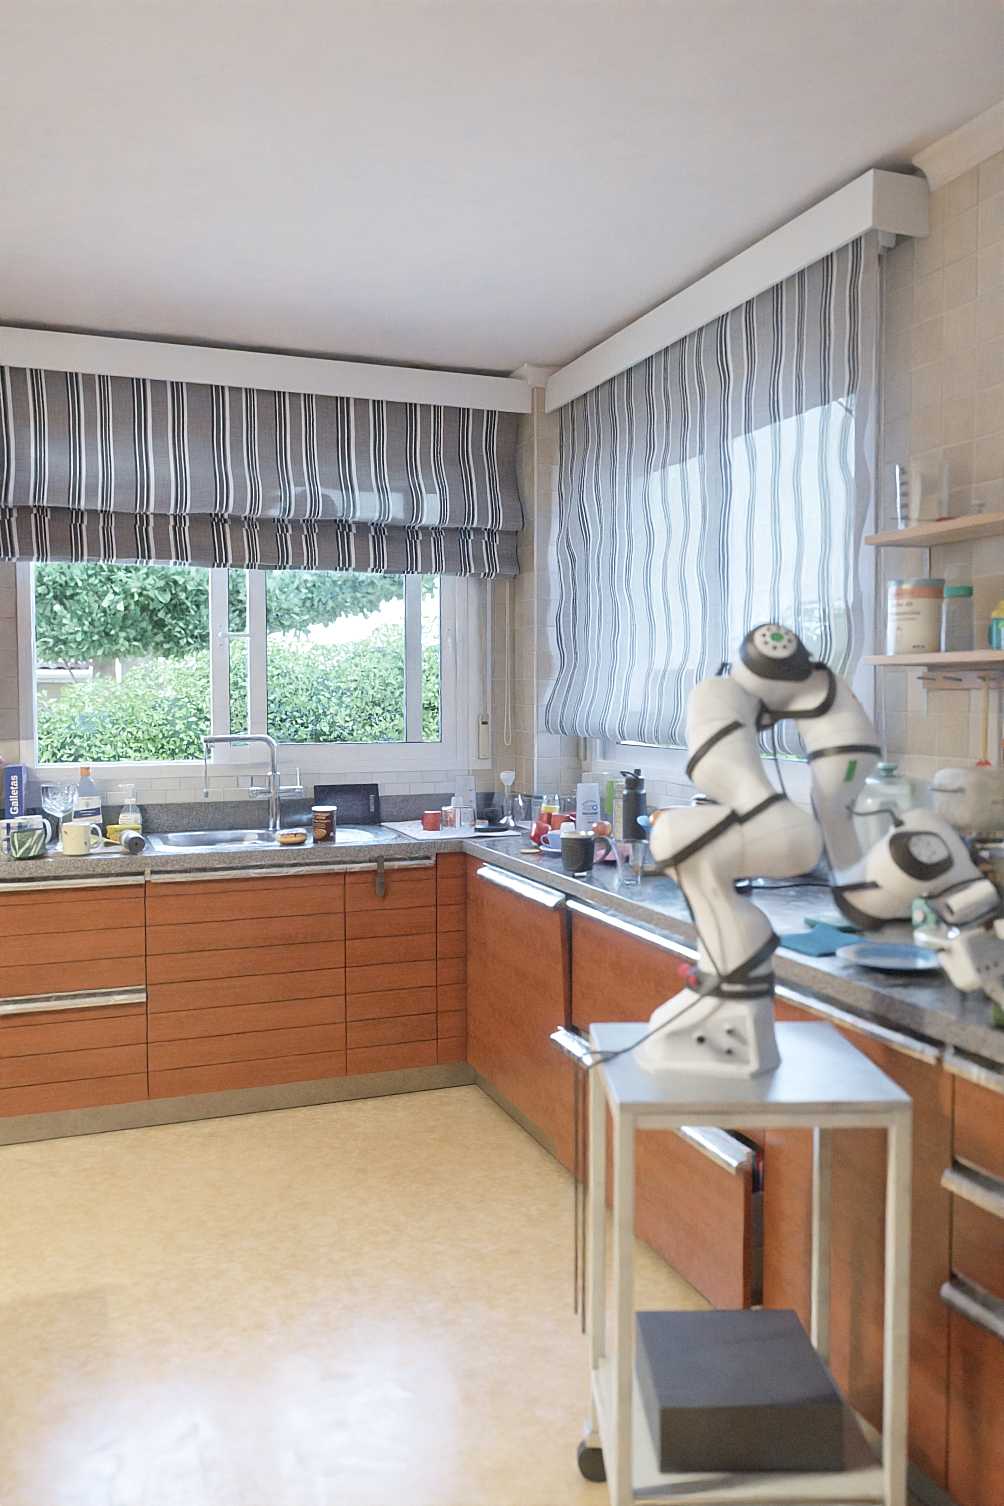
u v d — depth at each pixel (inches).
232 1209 118.42
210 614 163.42
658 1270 105.78
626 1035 74.10
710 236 119.54
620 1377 62.86
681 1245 96.90
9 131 96.93
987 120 94.11
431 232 118.37
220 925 141.01
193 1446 81.19
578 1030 121.86
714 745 70.69
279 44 84.00
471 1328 96.19
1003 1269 65.87
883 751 110.52
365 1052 148.27
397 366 167.00
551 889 123.07
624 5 79.30
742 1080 65.48
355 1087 150.04
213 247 122.26
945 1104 69.97
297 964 144.61
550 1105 126.61
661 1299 100.72
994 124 94.37
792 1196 84.93
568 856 123.65
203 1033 140.85
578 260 126.12
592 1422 77.14
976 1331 67.93
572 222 115.92
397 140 98.63
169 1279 104.31
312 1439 81.93
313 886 145.10
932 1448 71.59
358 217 114.60
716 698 72.69
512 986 135.10
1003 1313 66.07
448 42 83.78
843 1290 79.53
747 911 67.39
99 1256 108.59
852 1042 78.13
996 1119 66.16
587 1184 114.21
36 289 134.88
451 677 174.95
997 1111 66.07
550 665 171.34
